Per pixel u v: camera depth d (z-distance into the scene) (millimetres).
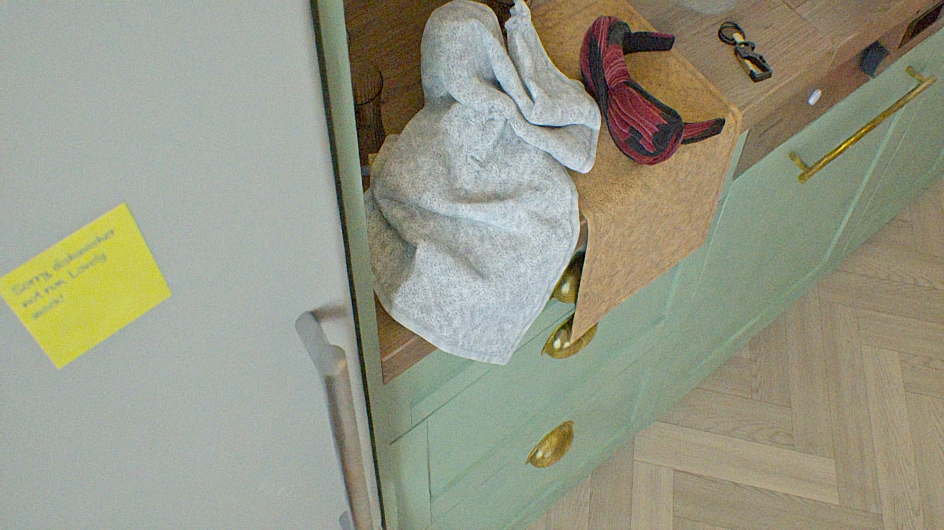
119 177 427
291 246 544
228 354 569
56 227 421
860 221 1708
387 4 1059
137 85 402
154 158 434
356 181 603
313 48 461
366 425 759
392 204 827
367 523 731
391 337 789
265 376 611
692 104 958
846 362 1852
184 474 619
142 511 613
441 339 802
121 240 451
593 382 1251
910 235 2050
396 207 825
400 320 788
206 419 596
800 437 1751
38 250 422
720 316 1500
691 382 1613
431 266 797
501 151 872
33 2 348
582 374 1224
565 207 866
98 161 414
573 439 1380
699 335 1487
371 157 872
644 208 922
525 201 840
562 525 1644
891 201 1811
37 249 421
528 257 837
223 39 418
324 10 493
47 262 429
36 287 434
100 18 371
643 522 1649
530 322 894
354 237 641
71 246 433
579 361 1185
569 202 868
